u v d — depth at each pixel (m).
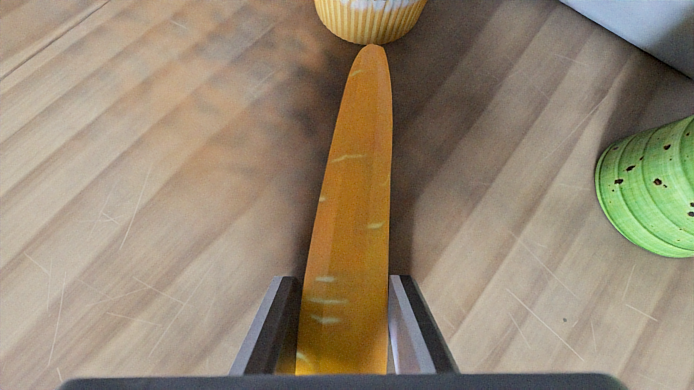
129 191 0.142
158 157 0.146
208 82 0.158
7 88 0.154
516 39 0.171
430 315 0.094
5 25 0.164
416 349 0.079
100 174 0.143
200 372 0.123
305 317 0.108
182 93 0.156
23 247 0.134
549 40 0.171
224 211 0.140
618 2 0.160
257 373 0.072
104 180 0.143
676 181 0.118
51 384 0.120
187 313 0.128
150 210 0.140
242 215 0.140
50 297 0.129
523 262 0.138
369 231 0.110
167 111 0.153
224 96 0.156
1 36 0.162
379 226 0.114
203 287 0.131
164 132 0.150
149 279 0.132
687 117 0.124
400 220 0.142
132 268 0.133
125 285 0.131
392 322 0.114
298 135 0.151
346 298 0.103
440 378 0.055
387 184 0.121
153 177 0.144
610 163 0.143
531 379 0.055
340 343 0.100
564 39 0.172
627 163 0.135
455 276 0.136
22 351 0.123
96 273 0.132
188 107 0.154
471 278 0.136
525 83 0.163
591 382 0.054
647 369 0.128
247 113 0.154
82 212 0.138
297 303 0.112
